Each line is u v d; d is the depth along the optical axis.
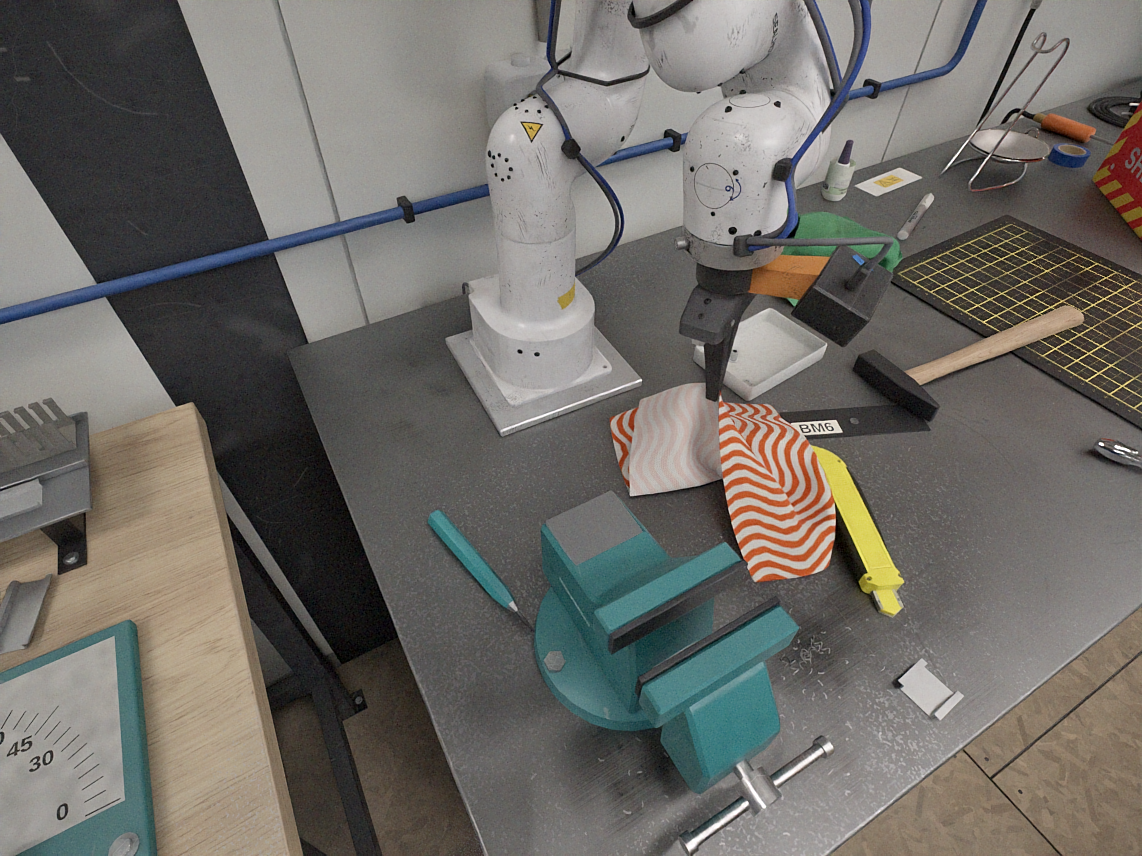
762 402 0.694
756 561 0.553
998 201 1.000
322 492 1.012
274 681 1.295
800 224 0.886
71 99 0.552
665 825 0.419
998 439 0.652
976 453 0.639
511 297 0.636
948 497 0.601
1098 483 0.611
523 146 0.519
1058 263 0.871
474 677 0.488
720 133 0.407
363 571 1.200
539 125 0.518
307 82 0.636
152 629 0.551
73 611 0.563
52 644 0.542
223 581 0.582
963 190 1.027
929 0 0.977
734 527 0.566
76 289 0.641
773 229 0.444
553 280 0.615
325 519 1.056
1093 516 0.584
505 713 0.469
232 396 0.820
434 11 0.651
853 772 0.439
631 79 0.561
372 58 0.651
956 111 1.191
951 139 1.242
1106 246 0.905
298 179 0.691
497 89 0.699
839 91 0.377
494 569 0.554
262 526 0.995
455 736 0.459
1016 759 1.237
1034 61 1.211
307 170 0.690
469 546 0.553
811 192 1.029
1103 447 0.624
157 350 0.732
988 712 0.466
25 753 0.469
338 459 0.644
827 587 0.538
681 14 0.370
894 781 0.435
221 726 0.494
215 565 0.594
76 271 0.643
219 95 0.607
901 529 0.577
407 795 1.207
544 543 0.484
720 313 0.487
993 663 0.491
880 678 0.484
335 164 0.700
